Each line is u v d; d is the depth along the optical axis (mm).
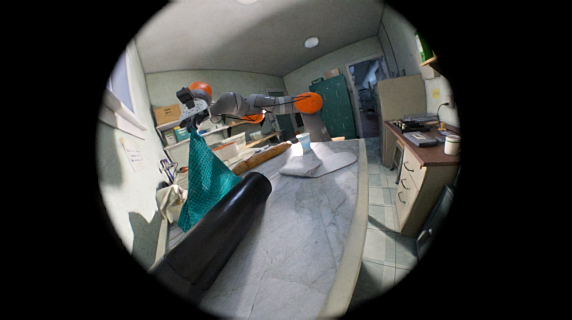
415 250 322
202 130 1600
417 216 382
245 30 1057
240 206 141
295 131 3793
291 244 116
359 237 93
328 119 2618
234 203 141
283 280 74
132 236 104
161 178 532
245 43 1329
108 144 139
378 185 1078
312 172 269
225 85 1906
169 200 235
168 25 510
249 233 148
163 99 1121
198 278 54
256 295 61
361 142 341
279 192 238
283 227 147
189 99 272
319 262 84
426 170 322
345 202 151
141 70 701
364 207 128
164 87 1111
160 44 649
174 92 1234
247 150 861
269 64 2281
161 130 1091
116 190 124
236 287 70
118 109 188
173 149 1253
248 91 2331
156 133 931
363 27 1177
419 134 493
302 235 125
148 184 319
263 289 67
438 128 451
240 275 84
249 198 160
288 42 1578
